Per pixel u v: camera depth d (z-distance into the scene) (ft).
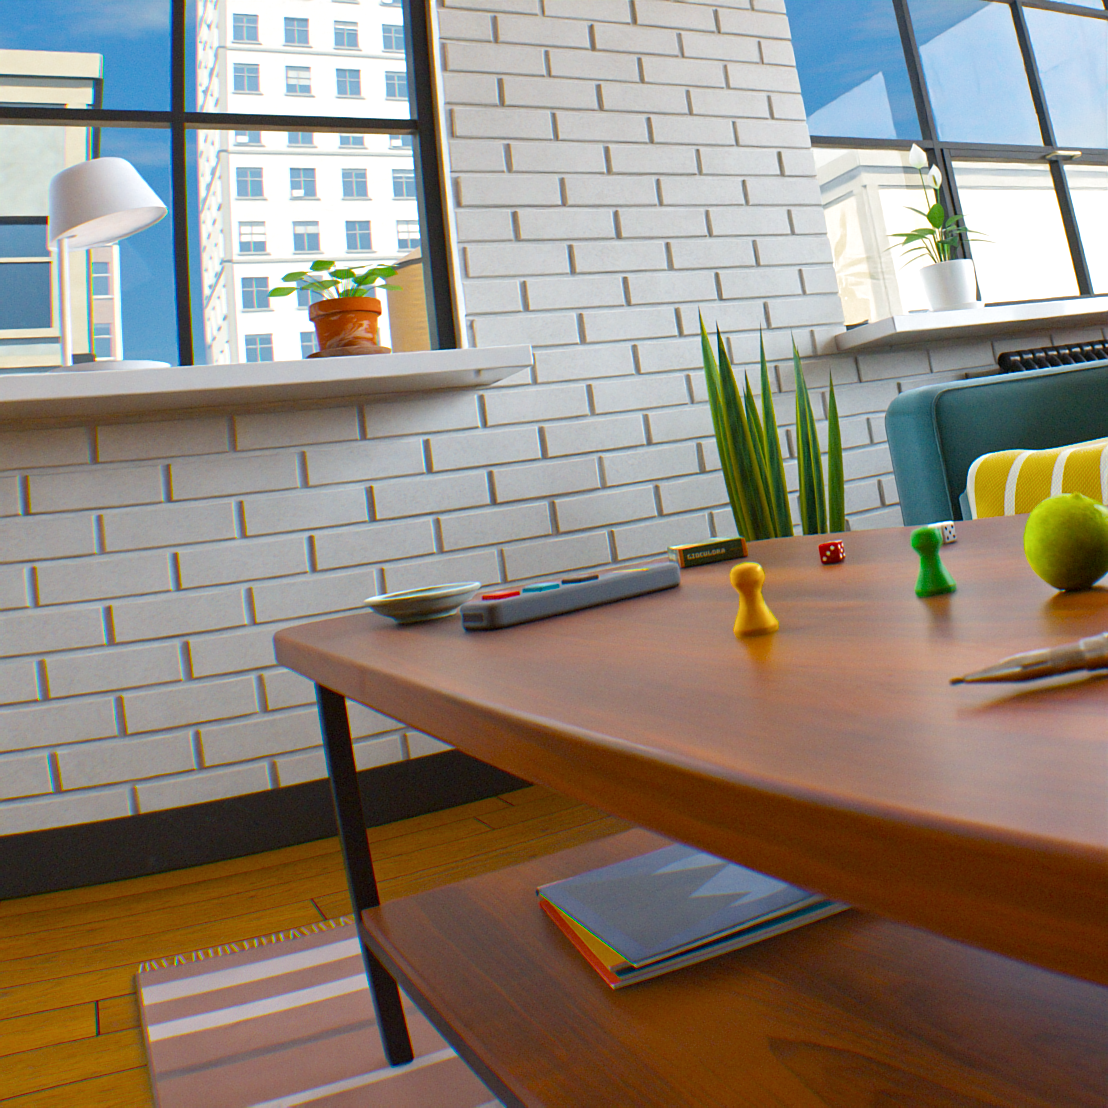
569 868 2.961
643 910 2.392
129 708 4.967
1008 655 1.160
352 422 6.137
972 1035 1.710
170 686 5.145
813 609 1.843
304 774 5.360
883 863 0.706
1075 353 9.315
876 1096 1.555
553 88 7.605
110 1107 2.395
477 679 1.603
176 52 6.410
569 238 7.334
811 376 8.134
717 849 0.887
